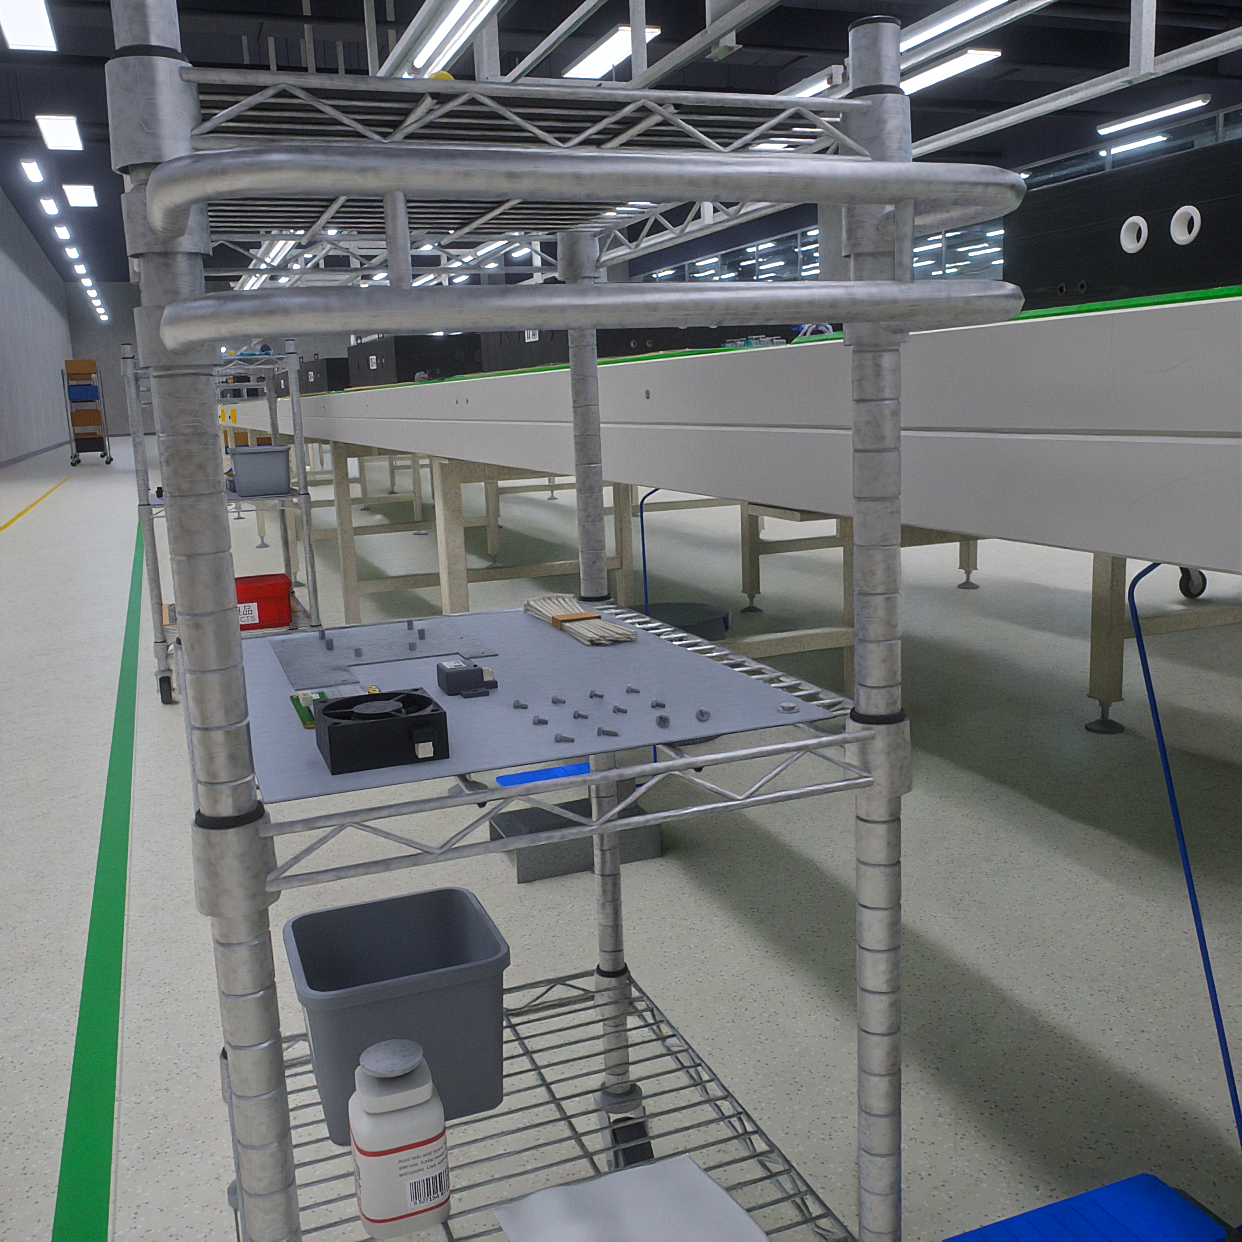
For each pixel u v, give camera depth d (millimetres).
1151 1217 901
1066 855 1952
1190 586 4056
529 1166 1223
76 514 9660
